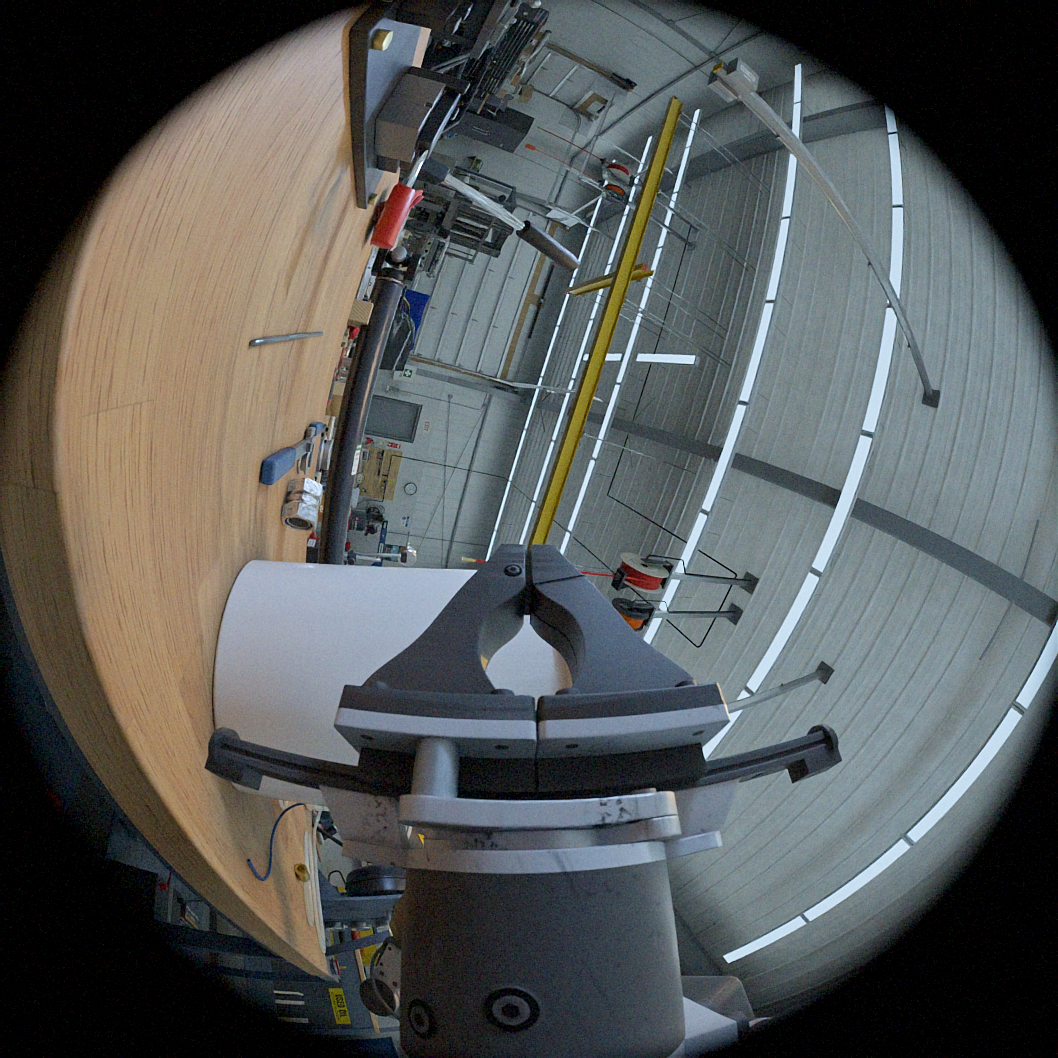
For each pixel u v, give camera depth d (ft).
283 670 0.673
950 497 5.735
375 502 28.432
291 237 0.552
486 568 0.403
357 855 0.182
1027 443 3.579
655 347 16.542
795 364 10.373
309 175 0.466
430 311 24.133
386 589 0.929
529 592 0.400
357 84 0.348
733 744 10.587
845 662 7.941
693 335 14.933
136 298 0.195
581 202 24.129
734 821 9.433
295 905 0.973
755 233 11.428
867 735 6.700
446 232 12.148
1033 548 3.443
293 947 0.699
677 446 13.904
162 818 0.301
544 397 28.008
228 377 0.517
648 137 16.909
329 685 0.704
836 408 9.030
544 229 24.087
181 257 0.240
